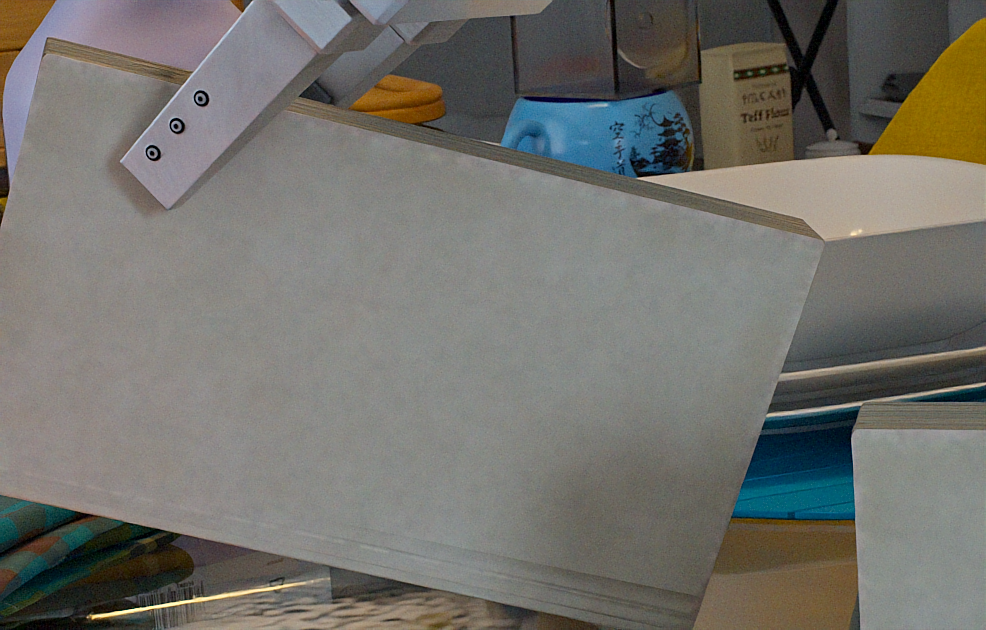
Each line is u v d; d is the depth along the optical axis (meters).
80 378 0.561
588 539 0.580
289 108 0.549
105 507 0.570
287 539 0.575
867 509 0.465
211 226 0.552
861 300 0.854
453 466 0.573
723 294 0.564
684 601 0.587
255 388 0.564
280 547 0.576
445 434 0.570
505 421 0.570
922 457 0.459
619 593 0.585
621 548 0.582
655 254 0.561
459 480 0.574
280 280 0.557
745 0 7.086
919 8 4.876
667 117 1.436
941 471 0.459
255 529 0.574
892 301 0.860
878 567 0.467
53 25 0.819
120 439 0.566
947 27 4.904
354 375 0.565
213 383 0.563
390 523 0.576
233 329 0.560
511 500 0.576
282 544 0.576
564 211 0.556
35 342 0.558
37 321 0.556
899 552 0.465
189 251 0.554
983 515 0.459
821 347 0.877
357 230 0.555
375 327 0.562
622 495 0.578
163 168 0.534
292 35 0.512
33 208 0.548
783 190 1.016
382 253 0.556
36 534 0.744
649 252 0.560
